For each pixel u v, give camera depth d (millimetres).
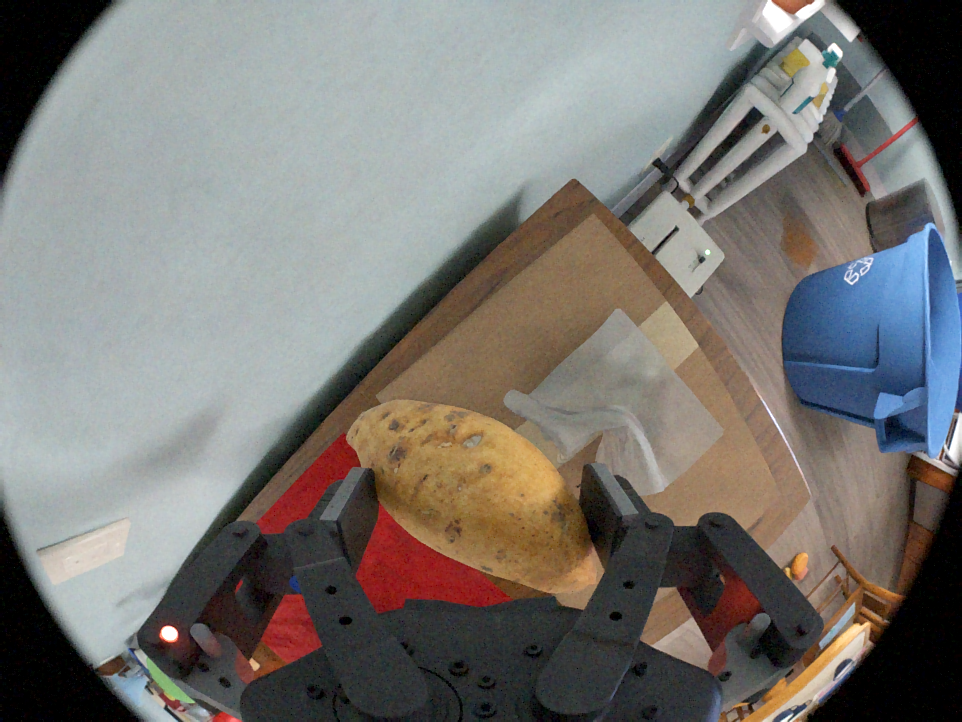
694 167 825
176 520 252
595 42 161
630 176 711
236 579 61
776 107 419
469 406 300
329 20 66
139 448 138
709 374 272
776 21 196
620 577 59
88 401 85
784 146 475
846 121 729
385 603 317
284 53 67
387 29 83
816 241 958
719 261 684
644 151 583
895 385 389
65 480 79
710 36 247
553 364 291
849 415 658
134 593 252
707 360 272
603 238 284
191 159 72
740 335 1028
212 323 137
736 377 271
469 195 243
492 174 240
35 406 50
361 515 108
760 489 263
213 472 258
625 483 113
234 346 165
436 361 303
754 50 456
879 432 438
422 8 82
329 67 83
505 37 120
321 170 122
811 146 930
